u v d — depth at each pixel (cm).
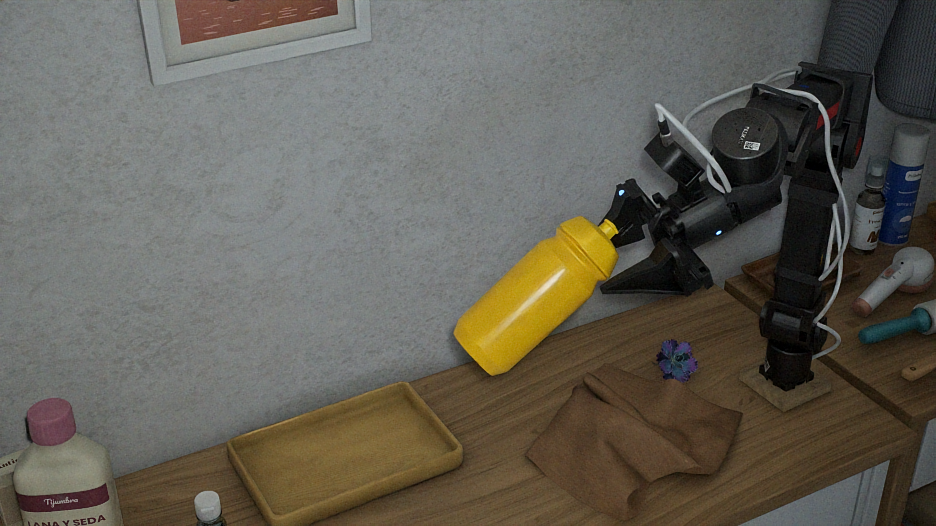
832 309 182.1
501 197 161.8
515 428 158.5
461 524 143.3
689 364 167.1
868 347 173.5
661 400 159.5
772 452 154.0
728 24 167.1
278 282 150.7
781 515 154.6
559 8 151.9
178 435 154.3
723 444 153.1
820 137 142.1
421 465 148.1
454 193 157.6
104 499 127.3
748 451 154.2
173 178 137.0
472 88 151.2
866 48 168.7
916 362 164.4
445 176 155.6
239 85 135.6
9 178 127.8
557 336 176.6
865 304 178.5
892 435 156.7
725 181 112.5
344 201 149.8
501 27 149.0
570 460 149.9
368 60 142.1
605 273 115.3
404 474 147.2
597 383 157.5
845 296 185.1
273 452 153.9
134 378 147.0
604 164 168.0
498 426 158.9
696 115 172.2
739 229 188.2
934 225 203.7
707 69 169.1
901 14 167.3
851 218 200.6
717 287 187.6
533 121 158.4
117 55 127.2
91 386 144.6
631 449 149.3
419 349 167.4
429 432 157.1
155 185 136.3
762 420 159.5
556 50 154.8
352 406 160.0
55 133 127.9
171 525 143.6
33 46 122.5
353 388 164.9
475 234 162.6
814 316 153.8
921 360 164.7
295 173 144.5
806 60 177.9
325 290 154.8
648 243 179.7
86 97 127.7
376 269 157.2
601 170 168.3
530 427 158.7
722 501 146.3
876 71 176.8
